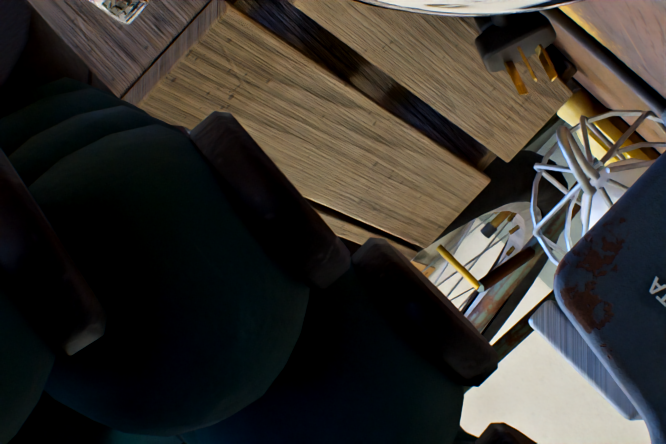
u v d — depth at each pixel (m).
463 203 1.000
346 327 0.080
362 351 0.079
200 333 0.066
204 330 0.066
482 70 0.856
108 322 0.065
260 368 0.069
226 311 0.066
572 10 0.609
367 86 1.022
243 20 0.627
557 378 2.507
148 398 0.067
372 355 0.079
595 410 2.486
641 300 0.455
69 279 0.057
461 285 2.565
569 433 2.491
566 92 0.989
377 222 0.910
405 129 0.837
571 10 0.613
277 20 1.046
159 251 0.066
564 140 0.671
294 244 0.068
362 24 0.708
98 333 0.059
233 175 0.068
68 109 0.075
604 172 0.770
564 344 0.469
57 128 0.073
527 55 0.771
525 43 0.752
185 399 0.067
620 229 0.459
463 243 2.573
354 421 0.078
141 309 0.065
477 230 2.570
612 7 0.471
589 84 1.052
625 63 0.625
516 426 2.513
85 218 0.067
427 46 0.779
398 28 0.739
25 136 0.074
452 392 0.082
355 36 0.712
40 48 0.079
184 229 0.066
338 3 0.676
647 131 0.967
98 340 0.066
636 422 2.468
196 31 0.614
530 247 1.233
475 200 1.204
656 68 0.531
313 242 0.069
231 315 0.067
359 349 0.079
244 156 0.068
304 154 0.765
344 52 1.030
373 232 0.927
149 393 0.067
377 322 0.080
